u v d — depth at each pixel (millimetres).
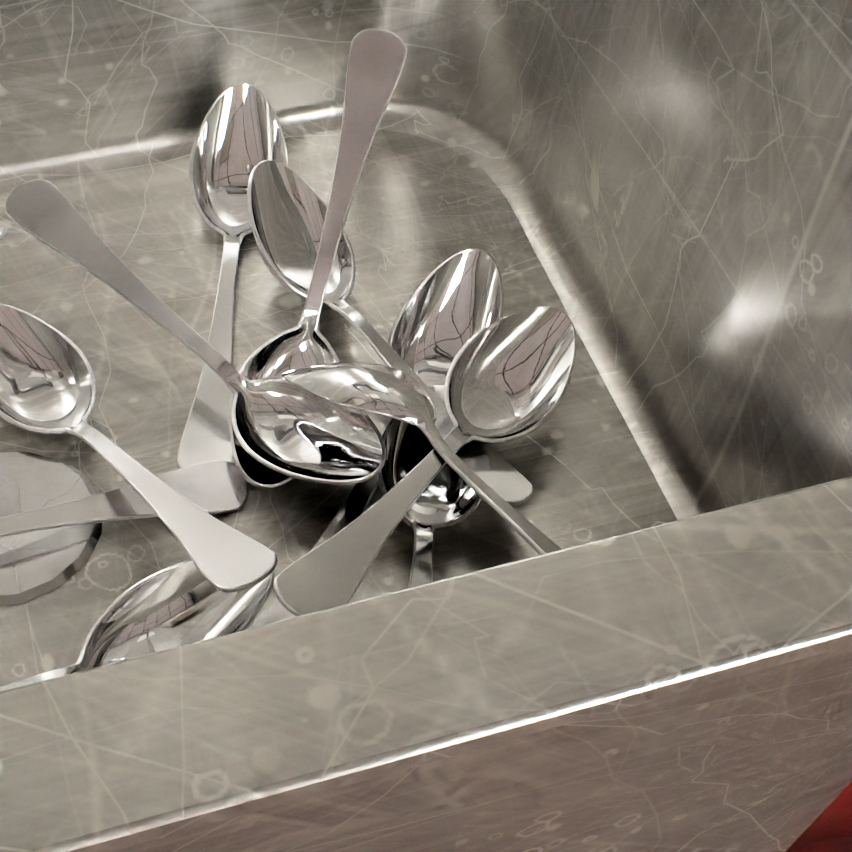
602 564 219
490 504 397
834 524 225
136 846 228
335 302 473
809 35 357
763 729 274
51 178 516
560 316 453
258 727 201
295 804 234
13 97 500
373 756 199
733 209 399
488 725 203
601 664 209
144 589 405
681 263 428
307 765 198
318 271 458
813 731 284
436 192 518
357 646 209
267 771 197
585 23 461
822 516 226
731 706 259
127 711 202
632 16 434
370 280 491
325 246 460
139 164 522
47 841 191
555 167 496
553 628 212
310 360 459
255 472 434
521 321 451
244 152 512
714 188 406
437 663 208
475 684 206
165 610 407
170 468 442
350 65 471
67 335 472
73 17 489
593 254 479
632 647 211
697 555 221
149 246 497
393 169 524
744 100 386
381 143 532
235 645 209
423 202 514
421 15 519
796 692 264
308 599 356
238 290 486
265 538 427
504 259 499
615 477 445
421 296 466
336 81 533
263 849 246
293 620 212
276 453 437
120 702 203
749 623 214
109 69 504
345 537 375
